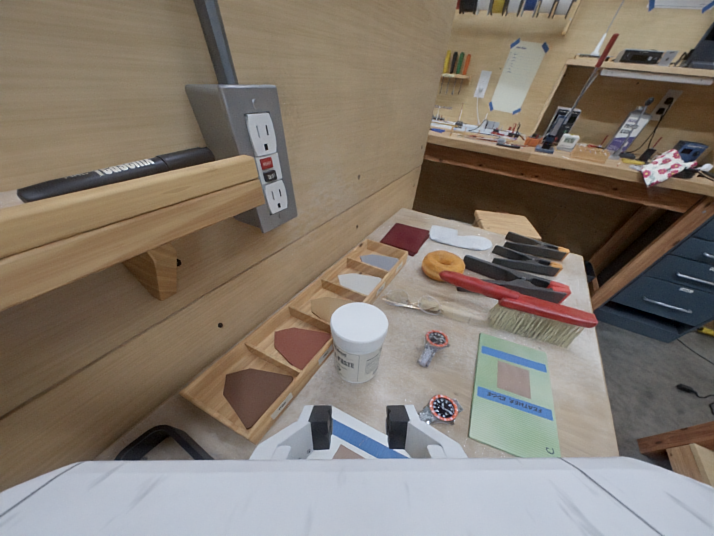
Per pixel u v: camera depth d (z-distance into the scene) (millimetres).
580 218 1743
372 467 64
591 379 361
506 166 1331
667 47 1152
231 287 315
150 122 183
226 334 342
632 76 1139
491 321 416
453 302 459
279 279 393
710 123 1239
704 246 1279
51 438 213
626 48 1202
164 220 144
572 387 349
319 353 318
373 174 518
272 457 77
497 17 1314
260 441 269
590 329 436
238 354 323
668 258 1378
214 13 168
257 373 314
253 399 290
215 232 264
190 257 252
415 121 588
